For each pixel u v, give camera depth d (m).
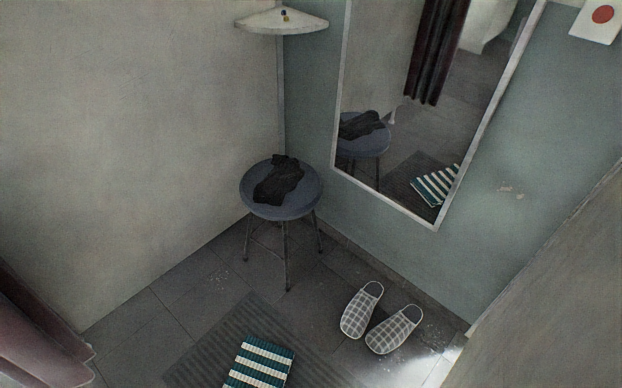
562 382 0.325
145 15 0.834
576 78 0.692
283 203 1.180
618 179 0.650
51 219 0.923
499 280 1.099
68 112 0.819
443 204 1.072
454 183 1.003
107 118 0.895
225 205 1.447
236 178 1.409
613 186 0.651
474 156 0.935
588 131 0.725
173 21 0.891
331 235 1.655
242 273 1.524
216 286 1.479
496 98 0.800
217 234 1.509
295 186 1.211
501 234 1.005
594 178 0.763
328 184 1.464
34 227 0.900
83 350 0.999
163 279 1.498
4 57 0.682
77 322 1.175
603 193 0.694
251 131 1.330
